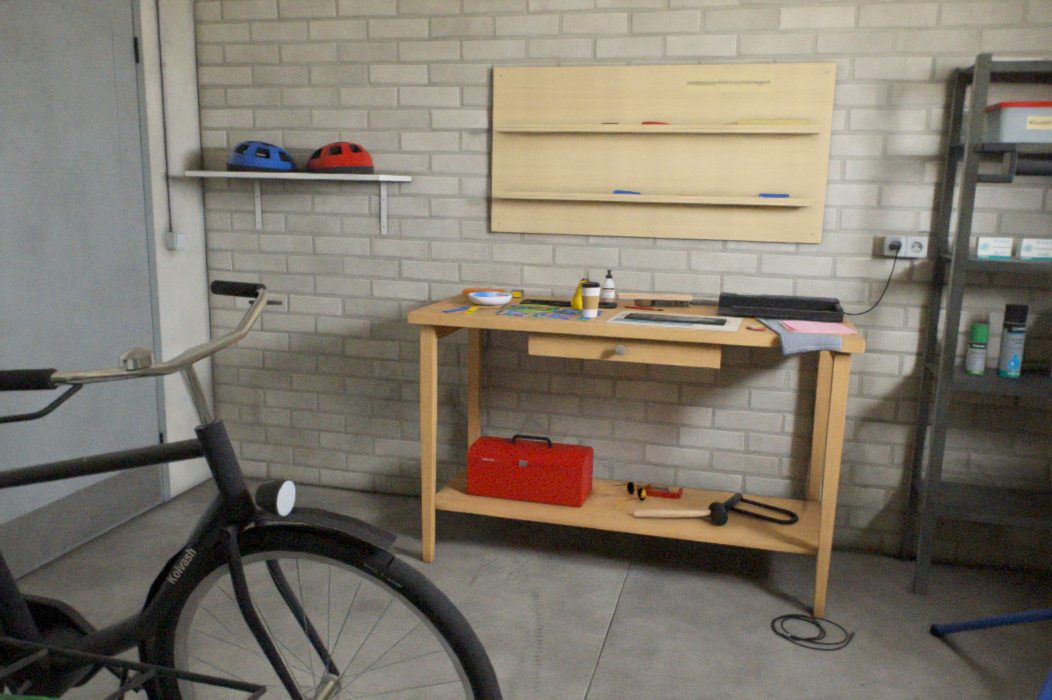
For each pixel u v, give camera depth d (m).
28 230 2.704
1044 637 2.550
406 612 2.609
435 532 3.214
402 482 3.568
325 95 3.345
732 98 2.947
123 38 3.045
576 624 2.560
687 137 3.009
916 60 2.799
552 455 2.976
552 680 2.267
